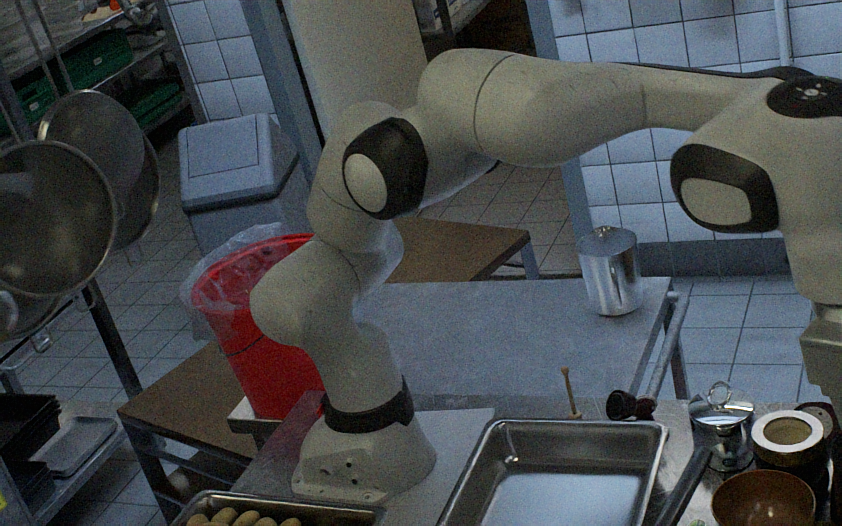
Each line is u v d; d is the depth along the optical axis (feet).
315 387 6.558
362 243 4.542
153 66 25.263
